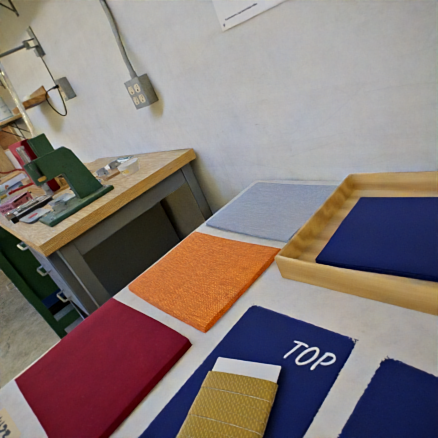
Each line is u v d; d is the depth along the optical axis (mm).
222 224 909
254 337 544
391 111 707
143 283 794
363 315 501
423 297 451
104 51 1300
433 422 354
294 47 771
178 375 538
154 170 1176
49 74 1768
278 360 490
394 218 632
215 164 1231
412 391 387
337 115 795
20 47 1618
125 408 504
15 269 1830
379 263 550
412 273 507
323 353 472
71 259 1032
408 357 423
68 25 1369
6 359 2214
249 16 799
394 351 436
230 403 439
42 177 1041
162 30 1025
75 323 2266
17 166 3754
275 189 968
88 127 1817
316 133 862
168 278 773
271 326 550
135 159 1305
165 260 853
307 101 827
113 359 603
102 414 510
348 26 670
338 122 803
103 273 1485
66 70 1609
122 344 629
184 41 989
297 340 507
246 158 1098
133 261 1574
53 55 1612
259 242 781
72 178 1123
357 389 413
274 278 651
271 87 875
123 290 832
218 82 991
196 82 1054
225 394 454
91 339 680
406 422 363
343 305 532
